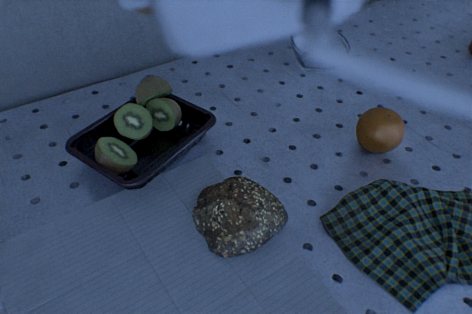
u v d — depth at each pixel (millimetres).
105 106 691
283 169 587
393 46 878
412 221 485
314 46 84
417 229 483
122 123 598
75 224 503
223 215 481
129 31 755
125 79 749
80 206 525
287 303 435
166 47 822
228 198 489
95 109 678
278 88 742
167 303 431
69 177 562
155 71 772
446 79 784
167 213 520
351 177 579
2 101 697
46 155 593
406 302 440
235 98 718
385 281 457
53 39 685
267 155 608
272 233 483
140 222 508
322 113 690
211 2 135
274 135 643
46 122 649
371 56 842
